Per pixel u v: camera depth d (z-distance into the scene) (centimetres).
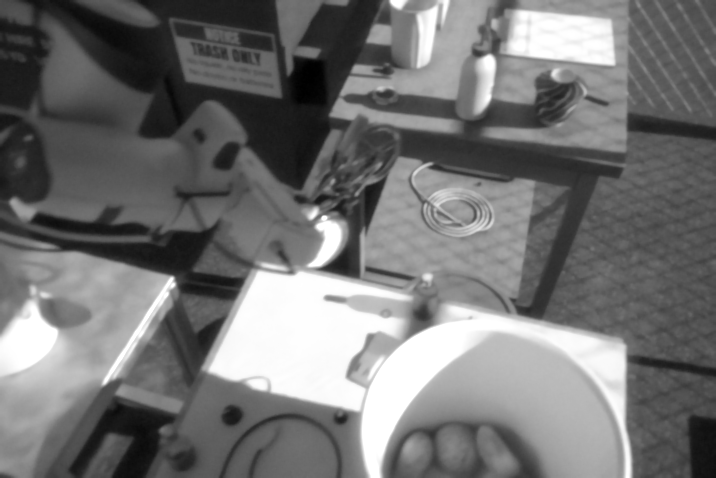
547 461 81.4
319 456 90.1
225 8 160.4
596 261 210.4
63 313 110.7
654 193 231.1
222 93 182.6
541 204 227.7
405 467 82.5
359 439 64.5
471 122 139.0
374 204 228.0
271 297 108.2
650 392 179.4
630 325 194.0
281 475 88.3
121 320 109.7
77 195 52.0
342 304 107.1
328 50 173.9
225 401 95.6
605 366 99.4
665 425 173.0
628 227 220.3
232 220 65.4
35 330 103.0
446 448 85.6
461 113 138.7
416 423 85.5
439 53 156.6
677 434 171.3
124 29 54.5
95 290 114.0
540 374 75.0
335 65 180.6
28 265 117.8
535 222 221.9
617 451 63.8
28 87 203.9
